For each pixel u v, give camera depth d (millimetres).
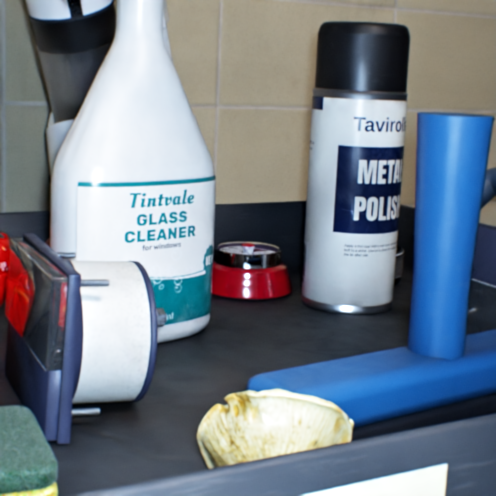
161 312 460
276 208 812
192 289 593
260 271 704
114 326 446
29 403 456
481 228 597
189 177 577
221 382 522
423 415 454
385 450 307
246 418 359
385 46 645
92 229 547
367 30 642
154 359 455
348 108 651
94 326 442
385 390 431
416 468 315
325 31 658
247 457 358
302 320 655
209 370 541
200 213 588
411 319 470
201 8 958
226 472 279
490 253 589
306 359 569
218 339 602
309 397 355
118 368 449
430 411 458
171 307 583
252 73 1000
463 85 1145
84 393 453
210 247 604
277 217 815
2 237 575
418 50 1102
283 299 711
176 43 952
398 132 664
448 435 320
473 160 442
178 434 448
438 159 444
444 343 460
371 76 647
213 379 526
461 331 463
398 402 437
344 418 367
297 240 829
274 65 1012
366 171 658
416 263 464
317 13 1026
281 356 573
